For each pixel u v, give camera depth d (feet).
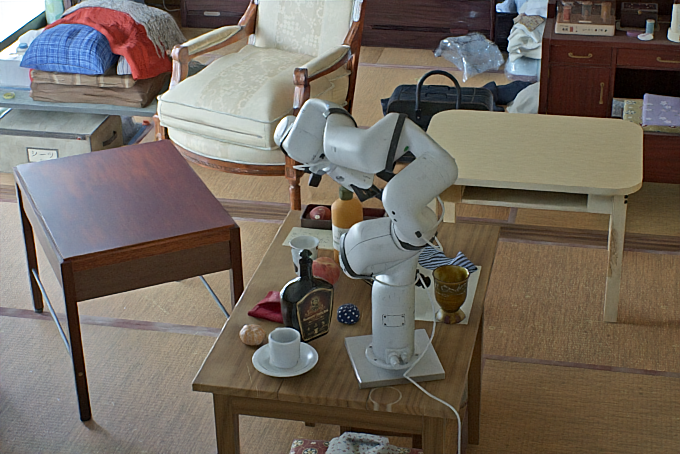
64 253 12.260
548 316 14.646
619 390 13.288
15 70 18.754
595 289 15.178
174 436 12.721
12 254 16.262
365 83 21.545
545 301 14.950
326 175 18.234
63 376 13.723
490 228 11.590
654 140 16.615
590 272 15.549
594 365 13.710
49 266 15.956
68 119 18.428
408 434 11.697
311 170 9.502
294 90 15.955
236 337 9.998
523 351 13.994
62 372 13.793
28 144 18.201
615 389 13.306
